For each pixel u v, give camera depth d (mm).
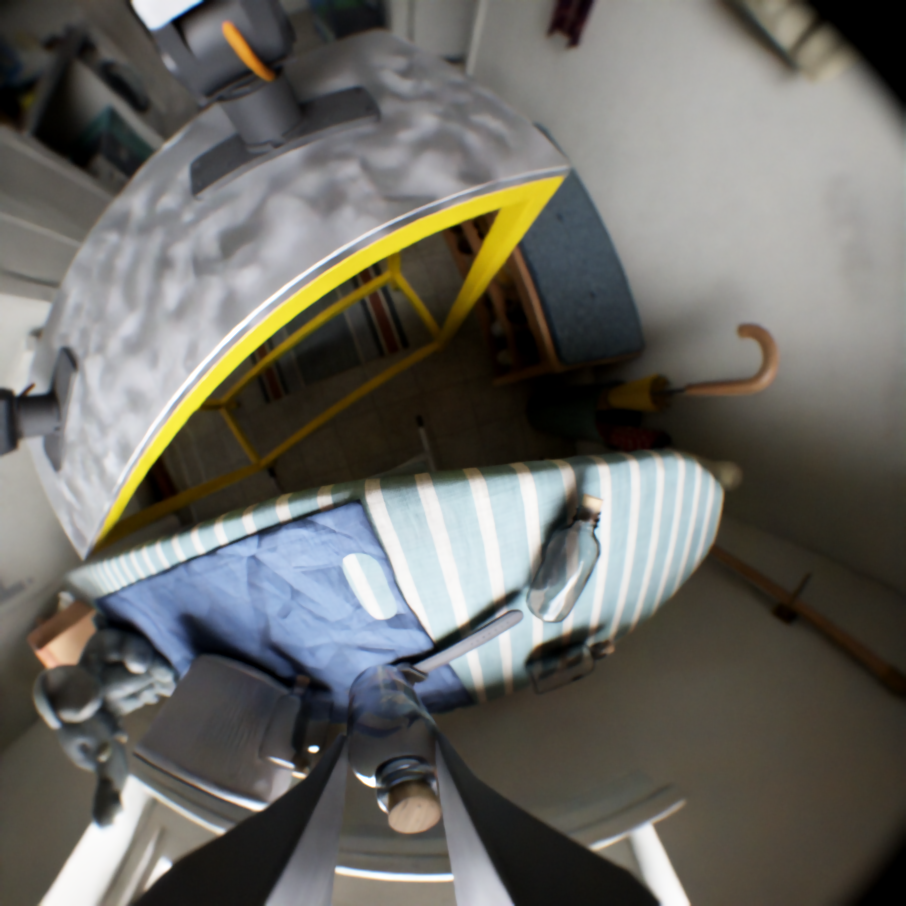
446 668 216
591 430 589
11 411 104
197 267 143
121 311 151
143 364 169
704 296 236
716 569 252
